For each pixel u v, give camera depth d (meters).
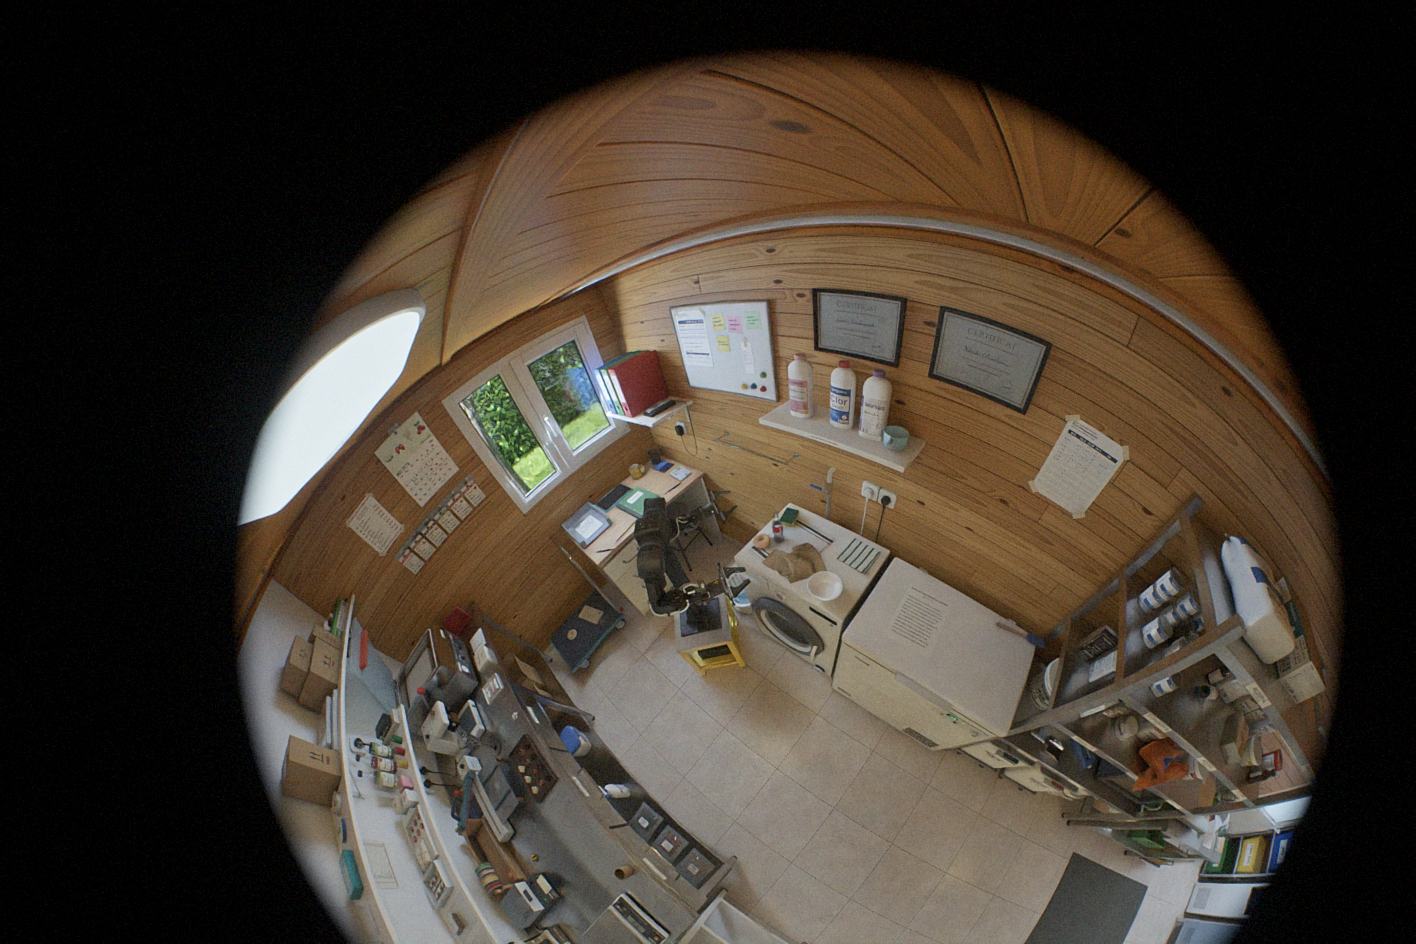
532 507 1.575
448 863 0.425
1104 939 0.710
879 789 1.640
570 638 2.068
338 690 0.387
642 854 0.872
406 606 1.011
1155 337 0.251
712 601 1.794
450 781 0.855
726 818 1.599
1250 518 0.255
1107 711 0.763
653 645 2.203
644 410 1.512
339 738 0.300
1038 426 0.672
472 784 0.832
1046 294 0.380
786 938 1.191
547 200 0.068
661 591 1.144
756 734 1.858
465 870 0.563
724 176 0.129
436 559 1.120
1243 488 0.245
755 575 1.484
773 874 1.415
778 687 2.006
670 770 1.753
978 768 1.628
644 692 2.023
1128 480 0.558
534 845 0.780
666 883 0.794
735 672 2.073
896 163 0.094
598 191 0.090
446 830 0.635
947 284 0.517
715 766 1.764
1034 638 1.156
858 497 1.409
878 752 1.754
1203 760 0.363
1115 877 0.971
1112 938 0.683
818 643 1.583
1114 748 0.717
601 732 1.878
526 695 1.227
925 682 1.124
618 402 1.434
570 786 0.922
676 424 1.794
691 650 1.691
